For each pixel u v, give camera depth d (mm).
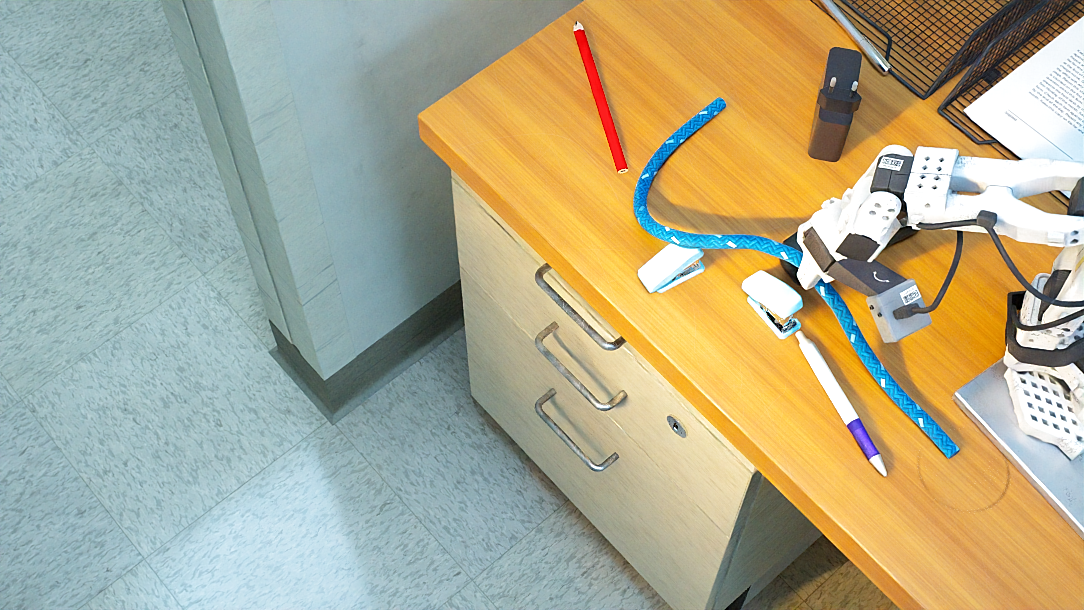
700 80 1325
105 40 2281
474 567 1863
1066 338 1070
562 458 1714
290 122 1423
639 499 1575
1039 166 984
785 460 1142
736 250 1236
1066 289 1016
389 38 1446
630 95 1316
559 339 1463
